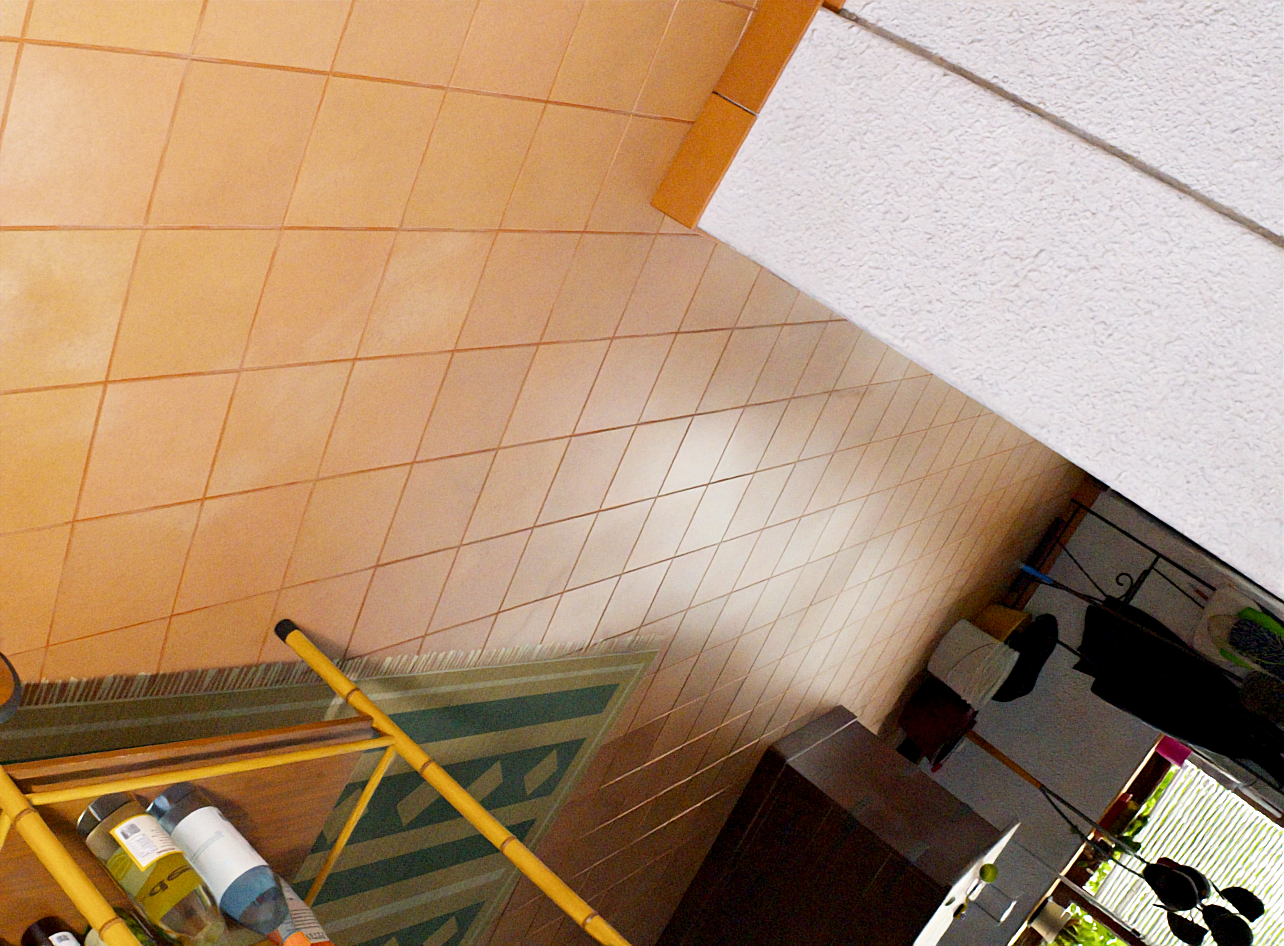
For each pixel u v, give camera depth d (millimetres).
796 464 3334
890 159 2015
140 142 1402
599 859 3918
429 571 2332
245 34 1426
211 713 2071
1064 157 1886
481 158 1835
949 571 5142
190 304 1586
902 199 2004
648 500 2823
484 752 2903
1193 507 1782
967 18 2024
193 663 1973
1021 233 1914
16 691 1499
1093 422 1854
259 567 1968
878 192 2023
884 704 5586
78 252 1420
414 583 2316
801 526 3609
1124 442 1832
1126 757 6009
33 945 1590
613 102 1984
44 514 1589
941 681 6218
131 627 1825
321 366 1828
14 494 1535
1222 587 5782
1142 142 1890
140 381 1593
